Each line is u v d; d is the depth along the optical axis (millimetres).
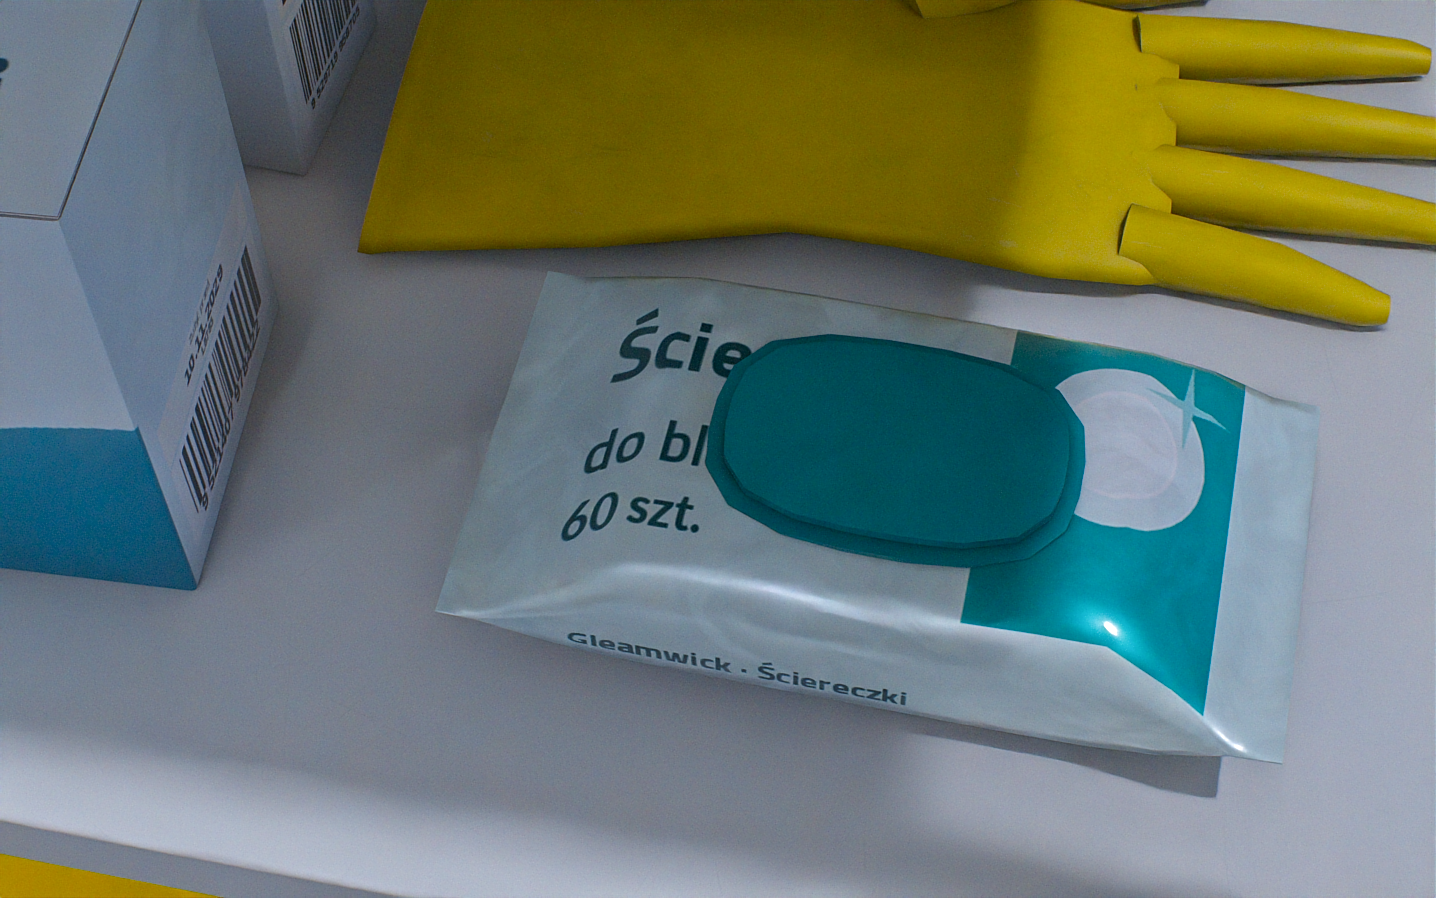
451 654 608
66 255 508
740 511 572
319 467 641
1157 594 563
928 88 687
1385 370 650
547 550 585
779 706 598
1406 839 573
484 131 690
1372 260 671
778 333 602
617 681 603
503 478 608
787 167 677
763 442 577
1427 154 683
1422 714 592
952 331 603
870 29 702
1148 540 569
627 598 571
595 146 684
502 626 588
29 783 591
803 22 705
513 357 659
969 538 562
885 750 591
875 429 579
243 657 609
